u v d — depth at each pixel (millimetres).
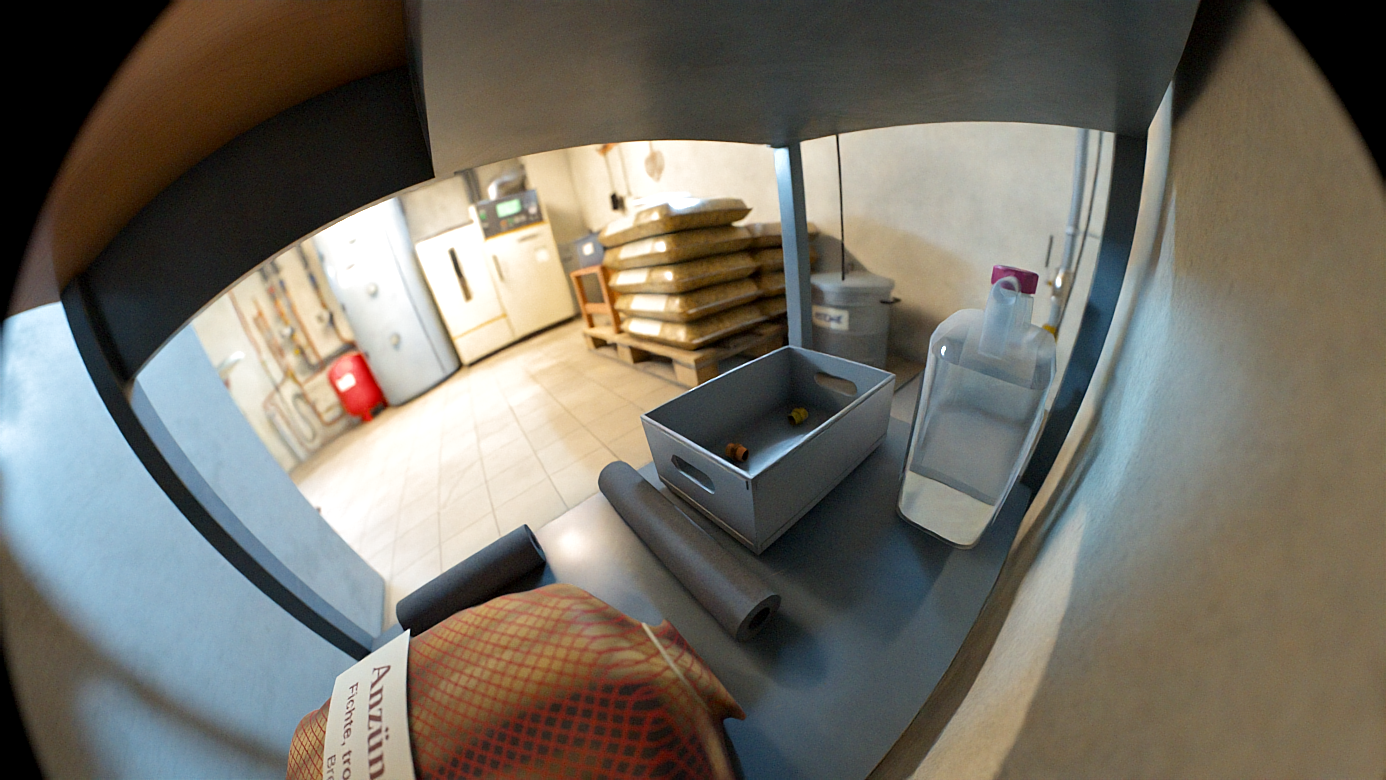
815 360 528
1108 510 151
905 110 209
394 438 1631
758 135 327
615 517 471
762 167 1204
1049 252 518
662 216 827
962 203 749
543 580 401
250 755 127
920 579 330
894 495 427
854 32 95
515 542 384
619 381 1445
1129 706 53
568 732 137
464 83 87
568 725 139
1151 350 136
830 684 270
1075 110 100
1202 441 62
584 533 456
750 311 1209
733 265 1053
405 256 1727
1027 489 390
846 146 893
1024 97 116
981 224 747
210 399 234
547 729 136
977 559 331
